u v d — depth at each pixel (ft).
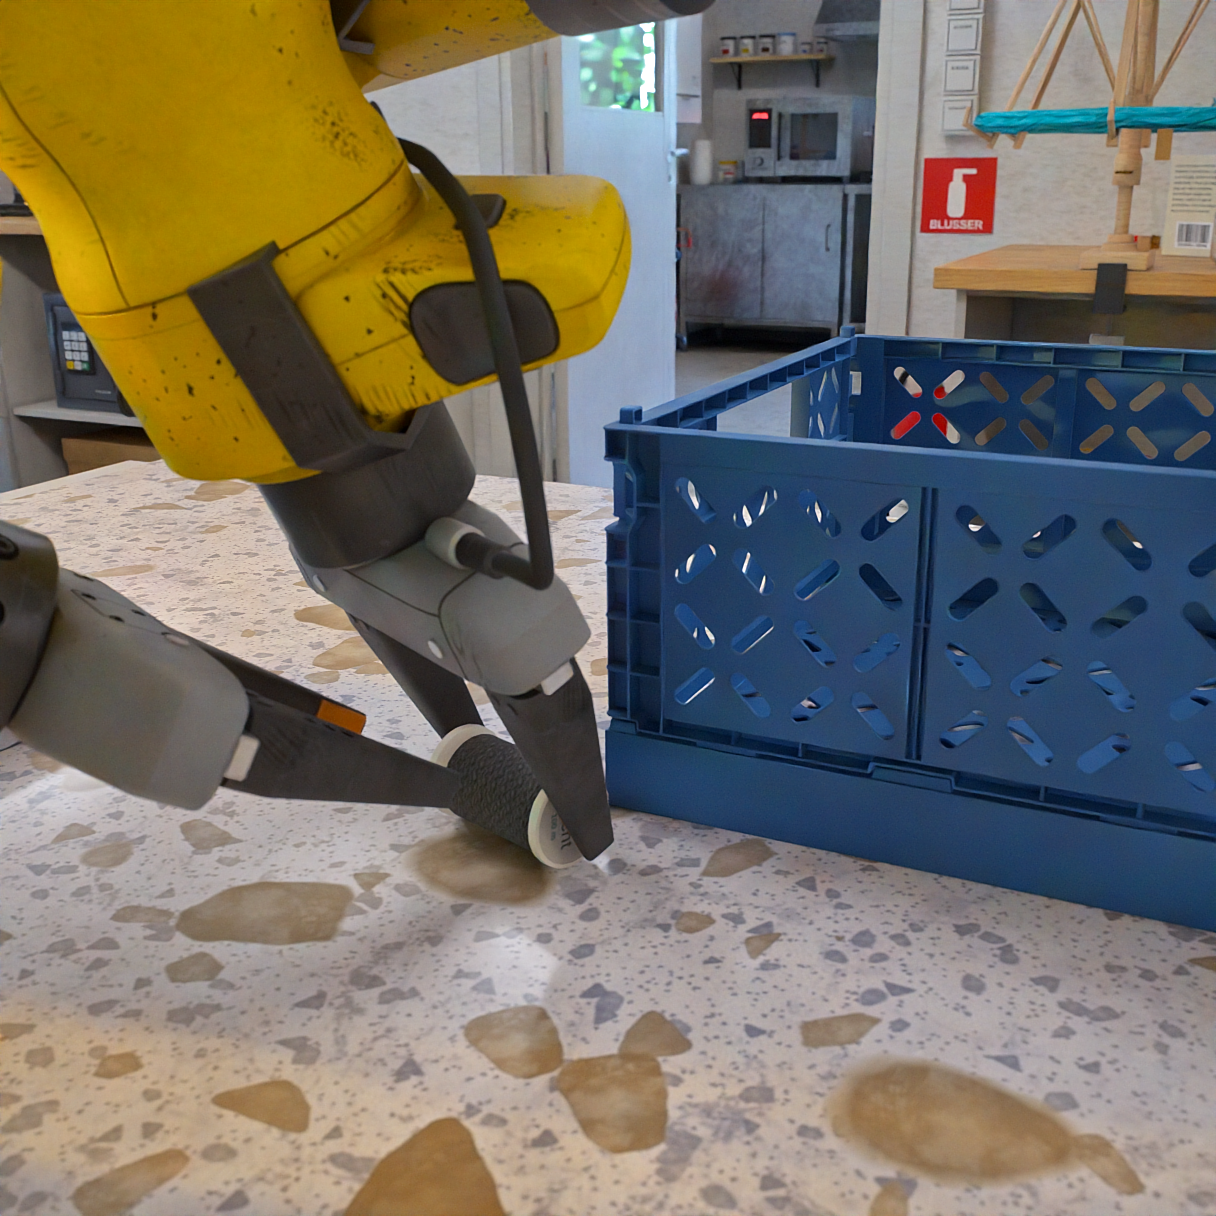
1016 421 1.997
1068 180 8.935
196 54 0.903
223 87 0.925
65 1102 1.033
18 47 0.881
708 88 25.440
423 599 1.132
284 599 2.219
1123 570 1.189
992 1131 0.993
